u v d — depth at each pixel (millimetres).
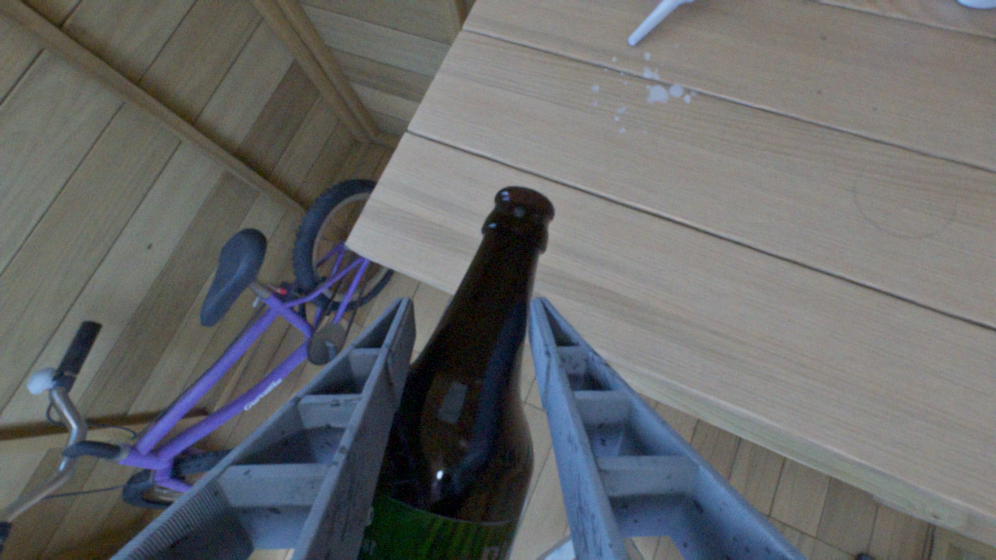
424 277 317
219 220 978
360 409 69
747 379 271
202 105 836
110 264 789
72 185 686
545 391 90
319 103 1133
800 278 284
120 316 845
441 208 330
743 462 1009
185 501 52
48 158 644
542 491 1045
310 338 971
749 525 51
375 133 1328
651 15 338
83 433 658
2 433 725
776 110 319
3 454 716
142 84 724
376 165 1354
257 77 927
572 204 318
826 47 327
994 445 246
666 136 323
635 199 313
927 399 256
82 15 617
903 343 266
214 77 837
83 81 648
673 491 62
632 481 60
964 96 303
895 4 329
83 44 631
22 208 638
